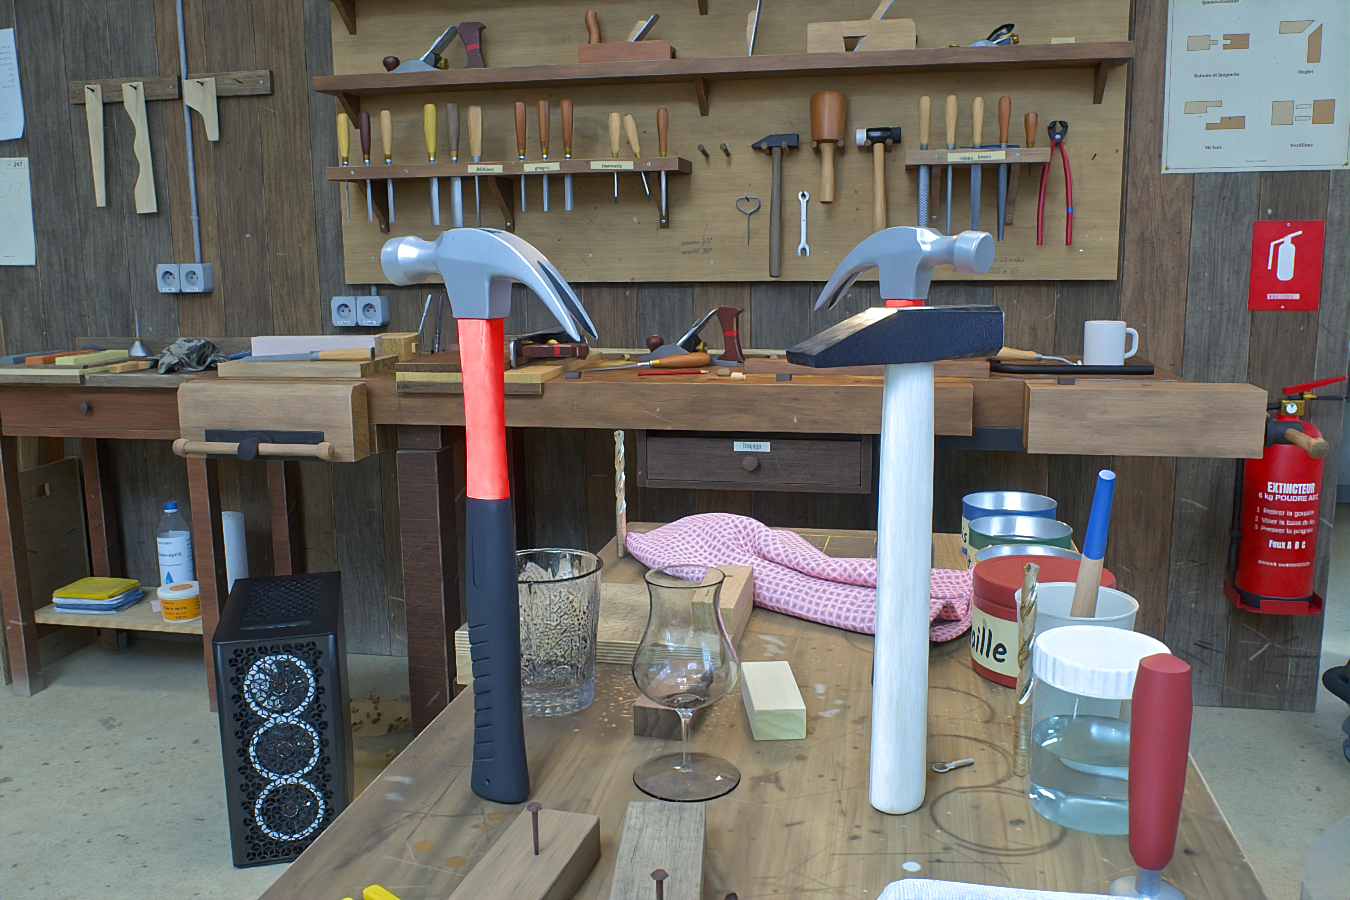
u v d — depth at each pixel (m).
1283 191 2.504
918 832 0.622
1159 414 1.993
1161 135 2.534
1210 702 2.729
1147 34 2.504
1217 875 0.573
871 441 2.152
